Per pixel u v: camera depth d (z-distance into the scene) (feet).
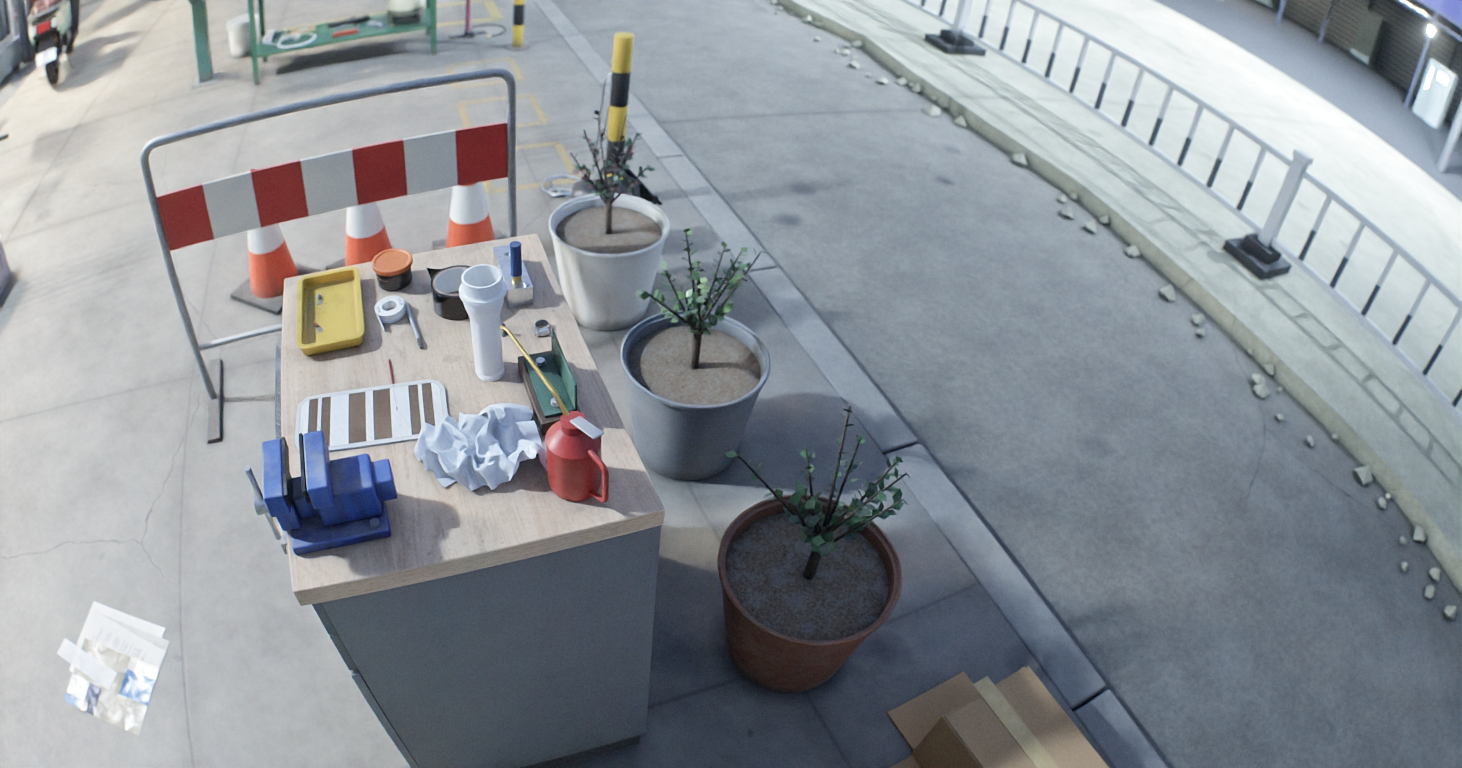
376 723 4.901
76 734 3.813
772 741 5.410
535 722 4.304
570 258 8.099
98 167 10.289
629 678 4.392
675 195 11.320
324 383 3.611
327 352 3.783
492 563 3.123
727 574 5.405
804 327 9.341
